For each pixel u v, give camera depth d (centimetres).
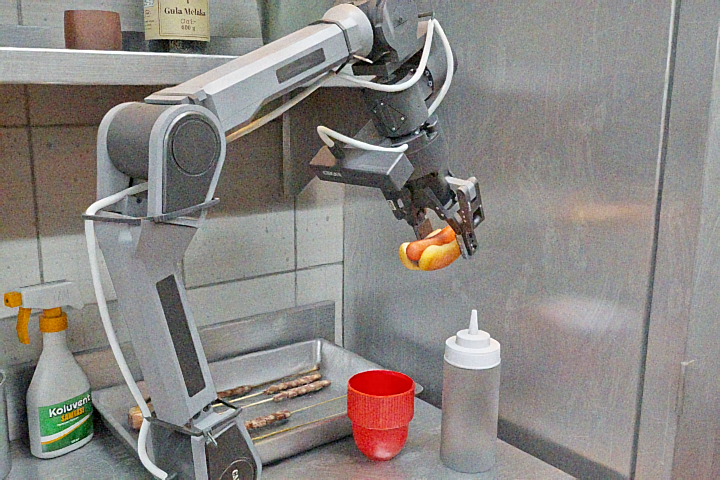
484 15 95.3
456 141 102.1
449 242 83.8
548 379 94.0
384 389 95.6
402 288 115.5
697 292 78.0
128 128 53.2
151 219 51.1
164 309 54.8
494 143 96.5
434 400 112.5
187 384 57.5
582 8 83.5
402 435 90.3
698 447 84.7
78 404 93.0
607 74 81.9
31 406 89.9
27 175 93.7
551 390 93.8
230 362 112.4
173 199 51.8
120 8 97.3
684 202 76.7
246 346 116.0
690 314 77.9
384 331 120.6
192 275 110.6
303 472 88.9
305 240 122.5
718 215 77.9
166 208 51.5
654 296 80.8
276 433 97.8
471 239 81.3
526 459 92.5
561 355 91.8
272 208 117.4
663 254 79.3
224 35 107.1
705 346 81.3
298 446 91.7
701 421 84.0
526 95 91.4
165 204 51.4
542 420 95.6
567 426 92.4
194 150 52.6
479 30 96.3
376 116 74.8
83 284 100.6
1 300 94.3
